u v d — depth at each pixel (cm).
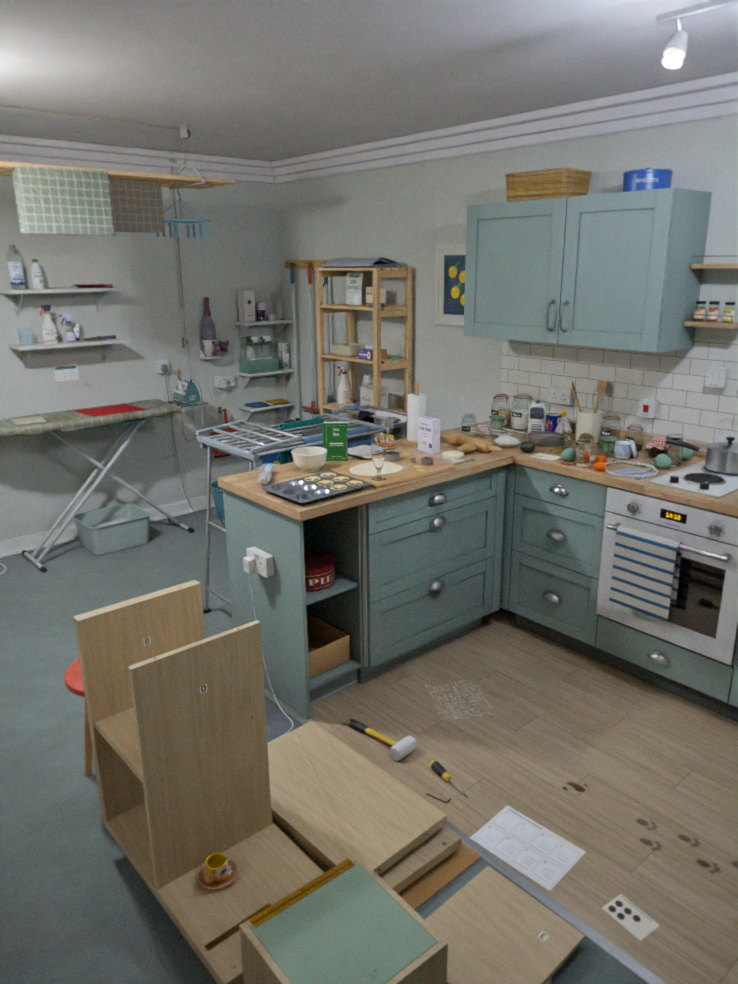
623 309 317.6
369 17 222.1
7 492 462.3
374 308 436.8
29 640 362.1
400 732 288.7
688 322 317.6
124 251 477.1
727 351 319.6
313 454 325.4
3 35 236.8
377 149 444.1
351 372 506.4
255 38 241.7
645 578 293.8
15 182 331.4
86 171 345.2
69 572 442.6
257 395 568.1
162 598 220.8
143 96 322.6
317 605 333.2
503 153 385.6
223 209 515.9
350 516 300.3
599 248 320.3
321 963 154.3
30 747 281.2
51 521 484.5
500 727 291.4
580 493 320.7
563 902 211.3
